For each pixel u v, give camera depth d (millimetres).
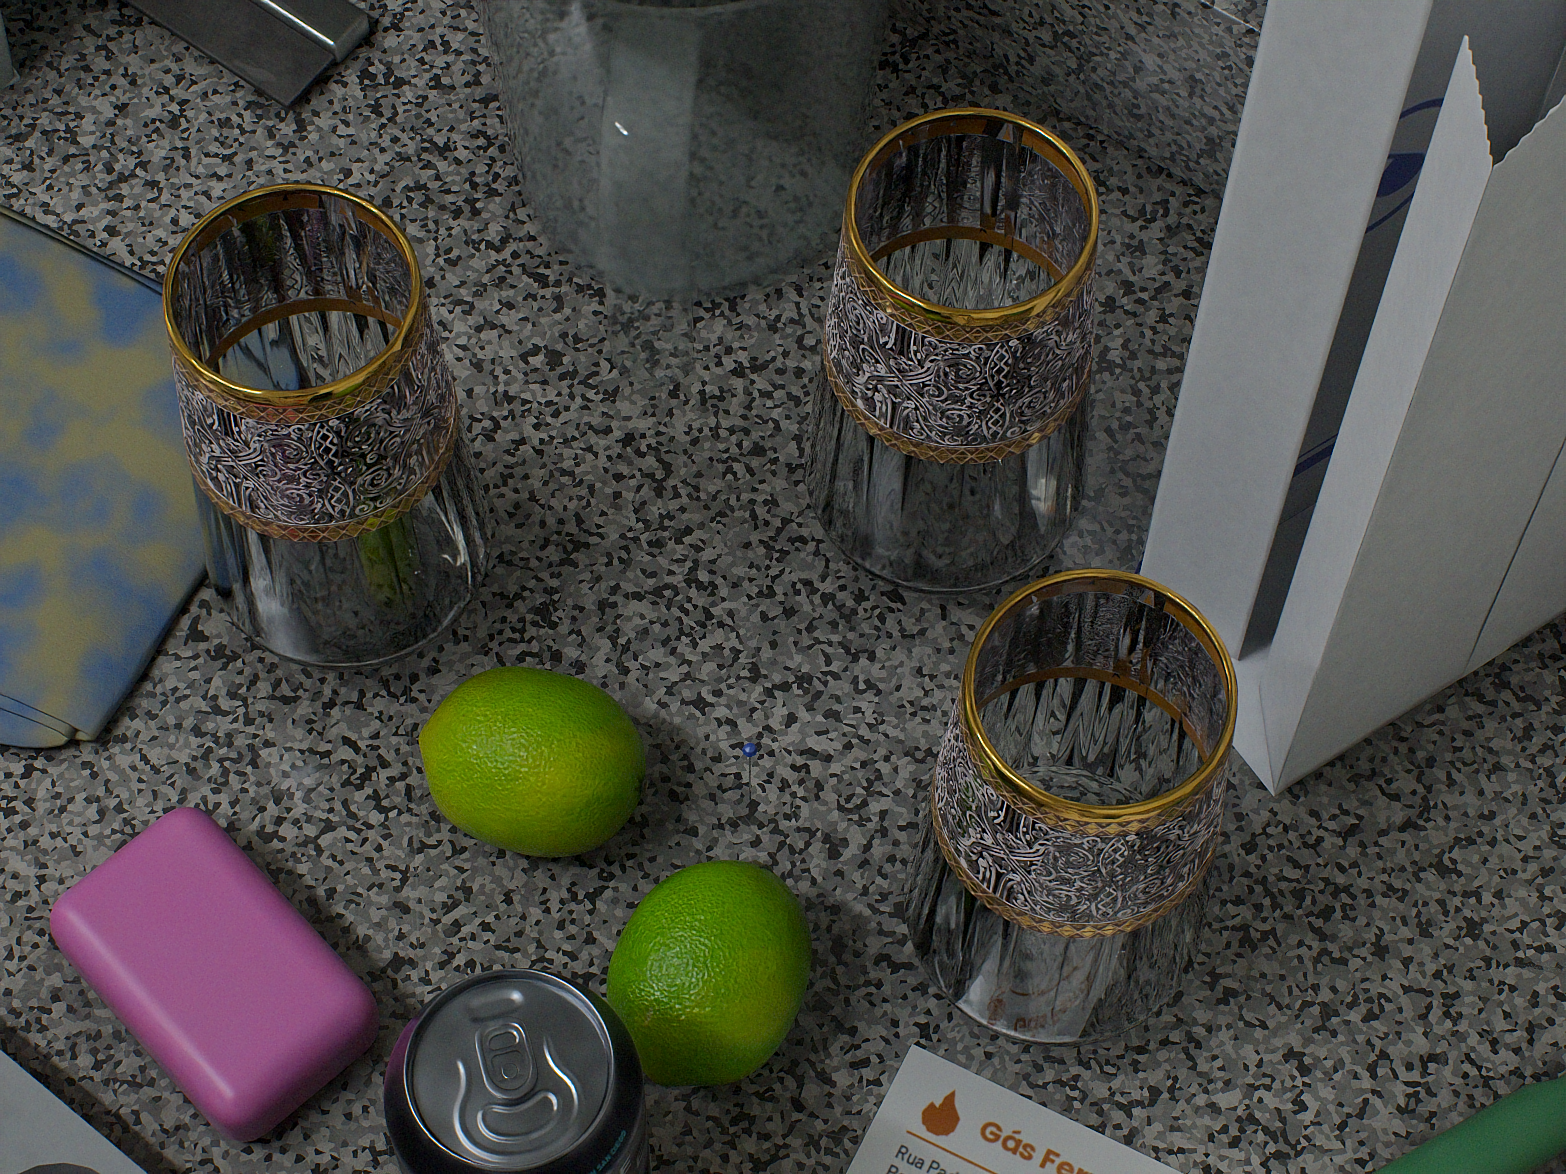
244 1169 804
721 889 789
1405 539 747
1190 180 942
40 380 903
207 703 863
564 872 842
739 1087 815
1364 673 813
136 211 937
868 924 836
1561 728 864
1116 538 889
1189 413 781
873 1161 806
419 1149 706
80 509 883
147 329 910
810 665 870
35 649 860
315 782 853
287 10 958
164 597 873
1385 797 854
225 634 873
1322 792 854
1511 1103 796
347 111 954
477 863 843
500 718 811
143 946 803
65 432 895
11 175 942
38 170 943
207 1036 792
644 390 910
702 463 899
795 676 869
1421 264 662
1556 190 630
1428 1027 824
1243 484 796
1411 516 736
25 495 886
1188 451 795
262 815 848
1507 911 839
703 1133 809
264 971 800
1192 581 847
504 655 871
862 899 839
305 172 944
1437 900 840
